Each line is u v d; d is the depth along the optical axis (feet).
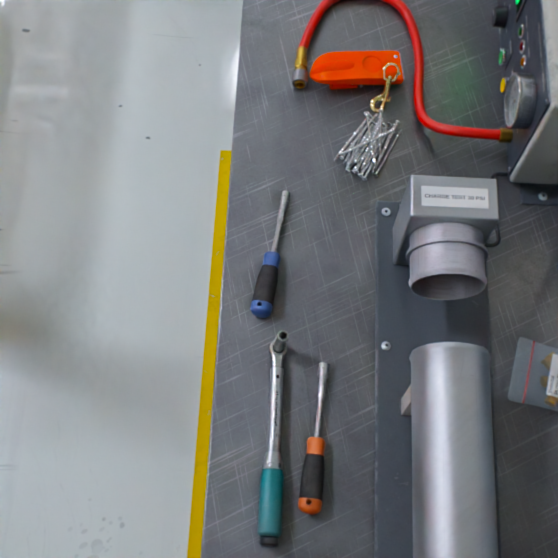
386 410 3.995
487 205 3.774
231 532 3.818
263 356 4.126
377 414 3.988
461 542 3.283
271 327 4.181
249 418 4.012
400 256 4.167
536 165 4.254
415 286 3.952
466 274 3.701
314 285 4.265
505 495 3.884
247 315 4.204
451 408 3.477
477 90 4.700
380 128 4.540
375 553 3.758
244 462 3.935
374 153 4.515
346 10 4.901
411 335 4.134
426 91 4.697
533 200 4.433
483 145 4.570
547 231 4.381
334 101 4.670
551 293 4.253
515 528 3.829
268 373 4.094
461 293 3.978
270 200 4.442
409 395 3.778
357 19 4.877
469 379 3.526
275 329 4.177
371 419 4.012
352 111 4.647
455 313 4.177
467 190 3.802
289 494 3.882
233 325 4.184
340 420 4.010
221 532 3.818
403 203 3.995
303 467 3.860
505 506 3.865
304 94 4.687
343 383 4.077
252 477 3.910
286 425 4.000
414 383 3.642
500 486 3.898
